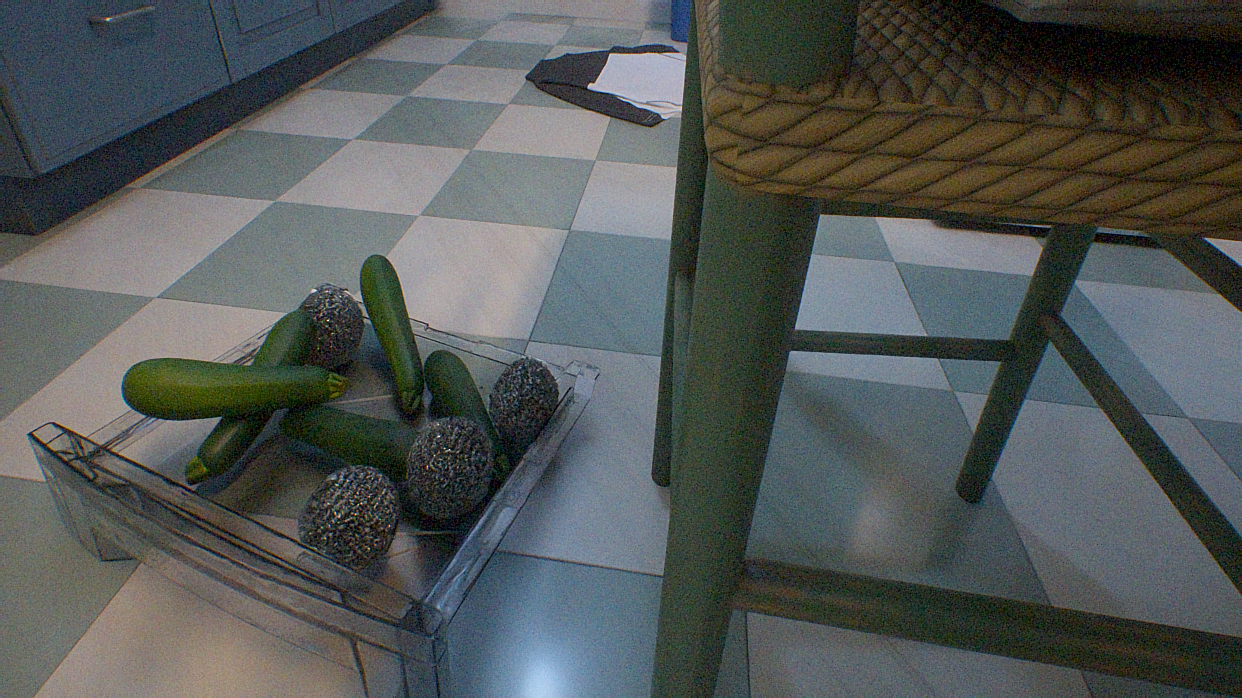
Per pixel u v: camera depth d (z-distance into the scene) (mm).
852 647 538
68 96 1001
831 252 1076
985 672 524
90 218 1095
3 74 906
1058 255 526
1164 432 755
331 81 1756
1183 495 394
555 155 1380
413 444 583
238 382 606
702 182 501
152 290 928
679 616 242
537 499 650
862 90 139
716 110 153
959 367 841
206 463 603
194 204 1147
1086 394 806
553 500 650
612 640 536
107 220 1091
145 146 1234
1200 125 130
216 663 512
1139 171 134
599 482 670
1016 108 134
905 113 137
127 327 856
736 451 195
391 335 745
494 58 1997
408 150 1378
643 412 756
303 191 1202
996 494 673
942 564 604
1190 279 1040
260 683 501
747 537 224
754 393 185
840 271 1028
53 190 1060
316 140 1409
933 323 920
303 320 709
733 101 147
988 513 653
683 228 522
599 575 584
